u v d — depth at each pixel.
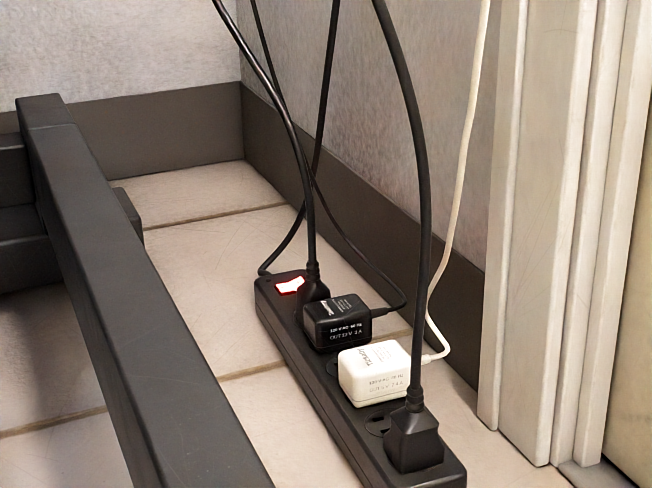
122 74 1.041
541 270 0.547
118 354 0.423
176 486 0.339
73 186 0.614
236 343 0.750
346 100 0.808
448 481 0.544
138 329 0.442
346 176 0.834
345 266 0.870
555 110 0.504
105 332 0.442
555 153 0.511
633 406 0.557
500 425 0.633
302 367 0.676
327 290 0.698
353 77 0.784
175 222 0.973
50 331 0.774
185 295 0.826
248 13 1.023
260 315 0.775
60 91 1.021
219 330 0.769
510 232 0.568
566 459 0.599
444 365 0.713
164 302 0.466
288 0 0.896
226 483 0.340
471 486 0.586
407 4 0.667
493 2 0.562
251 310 0.798
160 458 0.354
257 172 1.100
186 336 0.435
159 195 1.041
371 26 0.731
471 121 0.418
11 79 0.995
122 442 0.460
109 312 0.458
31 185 0.777
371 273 0.823
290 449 0.624
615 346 0.563
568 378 0.568
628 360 0.553
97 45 1.017
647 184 0.507
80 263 0.510
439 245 0.686
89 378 0.709
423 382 0.692
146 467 0.378
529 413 0.593
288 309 0.730
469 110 0.413
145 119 1.070
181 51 1.057
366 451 0.570
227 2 1.056
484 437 0.631
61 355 0.740
